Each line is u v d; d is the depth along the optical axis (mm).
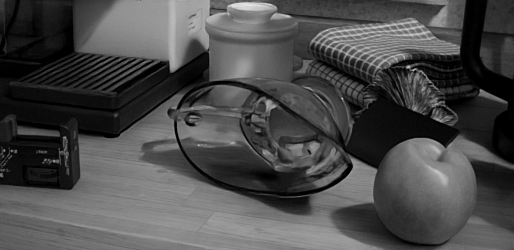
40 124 904
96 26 999
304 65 1159
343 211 703
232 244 642
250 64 946
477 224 677
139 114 901
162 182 757
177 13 975
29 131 881
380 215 638
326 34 1024
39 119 879
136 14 979
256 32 931
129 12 981
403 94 878
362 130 843
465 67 877
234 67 951
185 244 643
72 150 728
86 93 857
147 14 975
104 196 724
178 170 785
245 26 945
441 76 970
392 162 627
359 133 842
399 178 616
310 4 1210
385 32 1049
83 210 695
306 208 708
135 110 890
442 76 971
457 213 613
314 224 678
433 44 1022
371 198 729
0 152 731
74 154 734
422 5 1161
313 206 712
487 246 639
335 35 1020
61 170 729
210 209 703
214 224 676
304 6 1214
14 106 884
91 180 758
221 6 1252
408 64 943
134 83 941
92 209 698
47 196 720
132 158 813
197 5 1036
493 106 992
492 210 704
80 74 914
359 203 719
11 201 708
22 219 685
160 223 675
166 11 966
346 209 707
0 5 1314
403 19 1093
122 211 696
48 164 729
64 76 965
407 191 612
